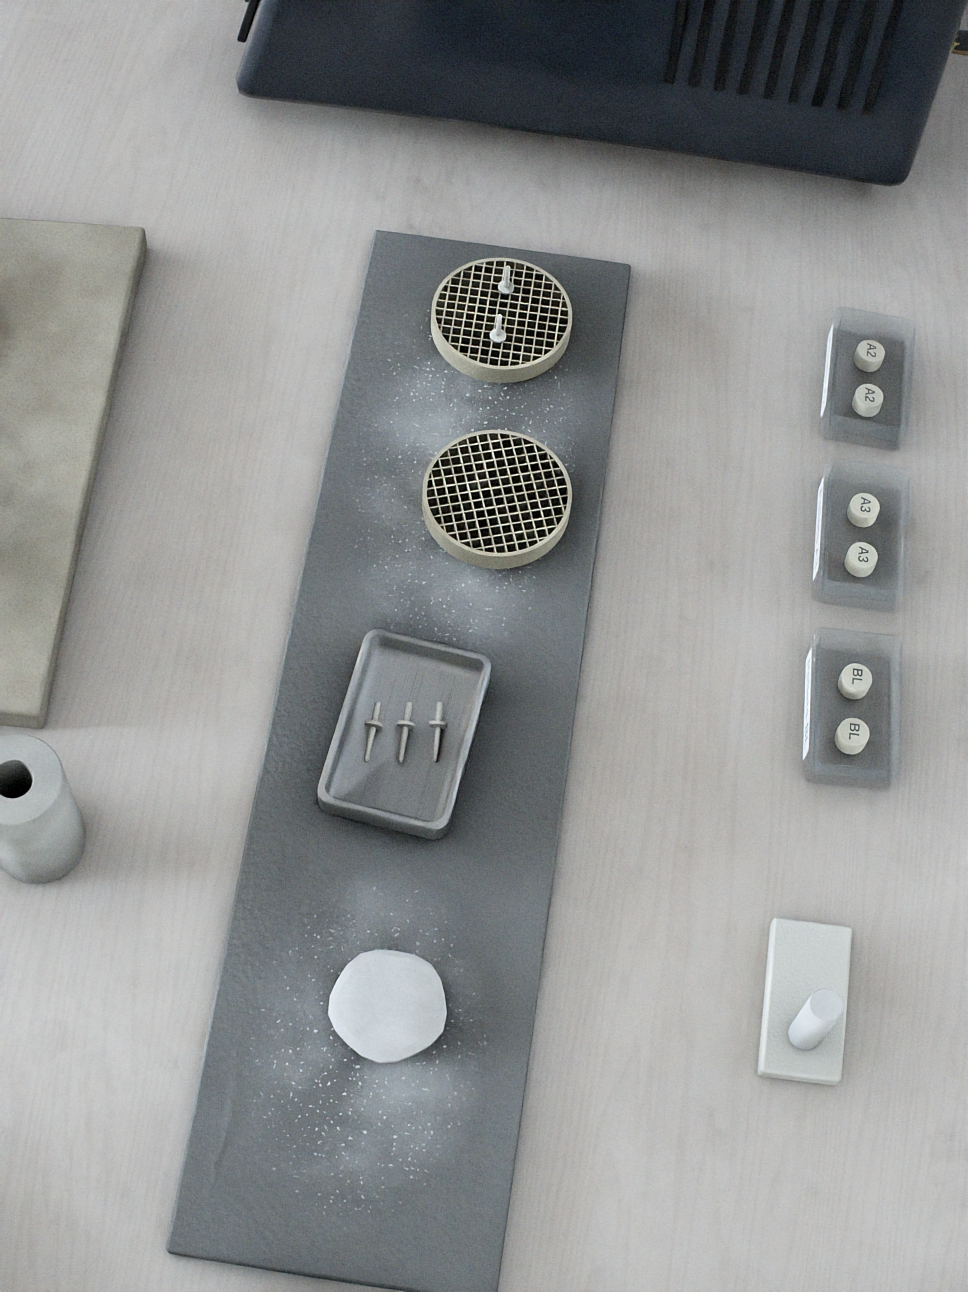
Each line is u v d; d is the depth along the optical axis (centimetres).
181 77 89.5
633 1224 66.1
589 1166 67.0
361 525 77.8
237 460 79.7
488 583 76.9
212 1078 67.2
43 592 74.9
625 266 84.5
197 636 75.9
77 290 81.7
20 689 72.9
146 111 88.4
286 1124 66.6
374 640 74.3
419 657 74.7
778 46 79.4
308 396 81.3
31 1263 64.4
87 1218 65.3
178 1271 64.6
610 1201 66.4
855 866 72.6
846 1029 69.7
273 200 86.2
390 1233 65.0
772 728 75.1
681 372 82.7
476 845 71.7
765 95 82.1
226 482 79.2
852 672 75.1
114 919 70.4
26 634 74.0
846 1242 66.0
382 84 85.0
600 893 71.7
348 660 75.0
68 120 88.0
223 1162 65.9
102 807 72.4
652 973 70.4
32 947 69.7
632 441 81.0
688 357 83.1
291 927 69.9
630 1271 65.3
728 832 73.1
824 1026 65.6
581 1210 66.2
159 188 86.3
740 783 74.0
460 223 86.0
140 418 80.5
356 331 82.2
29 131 87.6
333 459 79.2
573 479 79.3
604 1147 67.3
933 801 74.0
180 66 89.8
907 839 73.2
